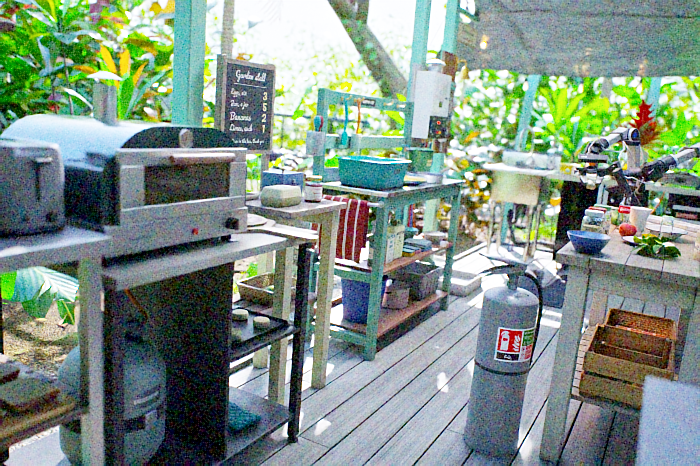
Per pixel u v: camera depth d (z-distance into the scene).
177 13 2.204
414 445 2.215
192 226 1.589
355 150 3.203
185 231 1.569
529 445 2.275
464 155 7.099
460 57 6.036
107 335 1.365
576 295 2.047
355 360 2.958
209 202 1.614
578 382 2.285
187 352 1.842
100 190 1.334
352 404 2.499
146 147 1.424
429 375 2.848
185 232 1.569
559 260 2.003
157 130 1.445
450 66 4.443
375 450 2.161
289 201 2.258
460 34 4.661
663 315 4.136
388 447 2.188
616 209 2.981
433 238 3.659
